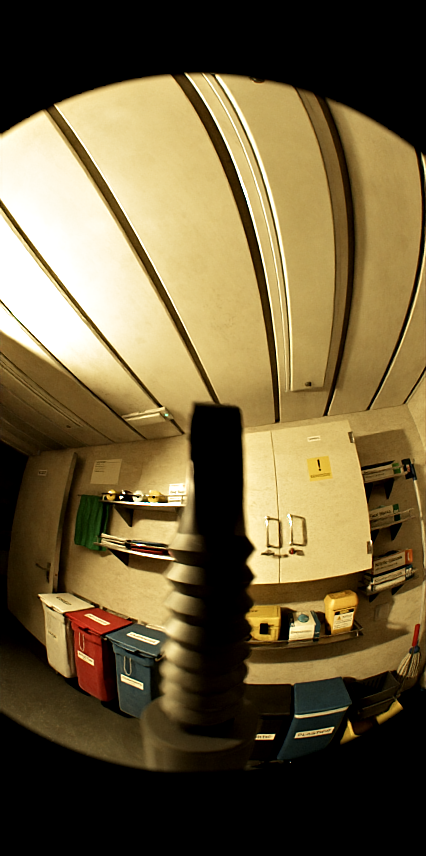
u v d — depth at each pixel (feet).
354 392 3.063
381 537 2.349
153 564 3.490
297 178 0.742
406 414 3.067
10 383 3.025
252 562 2.263
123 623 2.622
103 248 1.424
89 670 1.658
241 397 3.436
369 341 2.119
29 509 4.670
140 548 3.284
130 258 1.556
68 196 0.862
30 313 1.930
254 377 3.001
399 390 2.820
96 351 2.619
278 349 2.504
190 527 0.223
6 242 1.025
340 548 1.946
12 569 3.803
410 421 2.968
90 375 3.049
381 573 1.862
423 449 2.610
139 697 1.277
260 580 2.107
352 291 1.644
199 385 3.225
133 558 3.661
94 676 1.572
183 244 1.458
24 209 0.798
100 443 5.394
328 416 3.775
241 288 1.838
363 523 1.970
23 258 1.277
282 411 3.724
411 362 2.205
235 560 0.198
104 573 3.638
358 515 2.048
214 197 1.052
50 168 0.525
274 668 1.767
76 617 2.329
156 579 3.313
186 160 0.742
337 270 1.436
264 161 0.668
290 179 0.767
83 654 1.854
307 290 1.680
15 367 2.799
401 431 2.987
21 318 1.962
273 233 1.270
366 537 1.865
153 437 4.882
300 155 0.537
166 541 3.664
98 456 5.342
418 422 2.777
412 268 1.063
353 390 3.022
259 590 2.710
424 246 0.767
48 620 2.348
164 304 2.080
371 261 1.234
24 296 1.697
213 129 0.472
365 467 2.750
